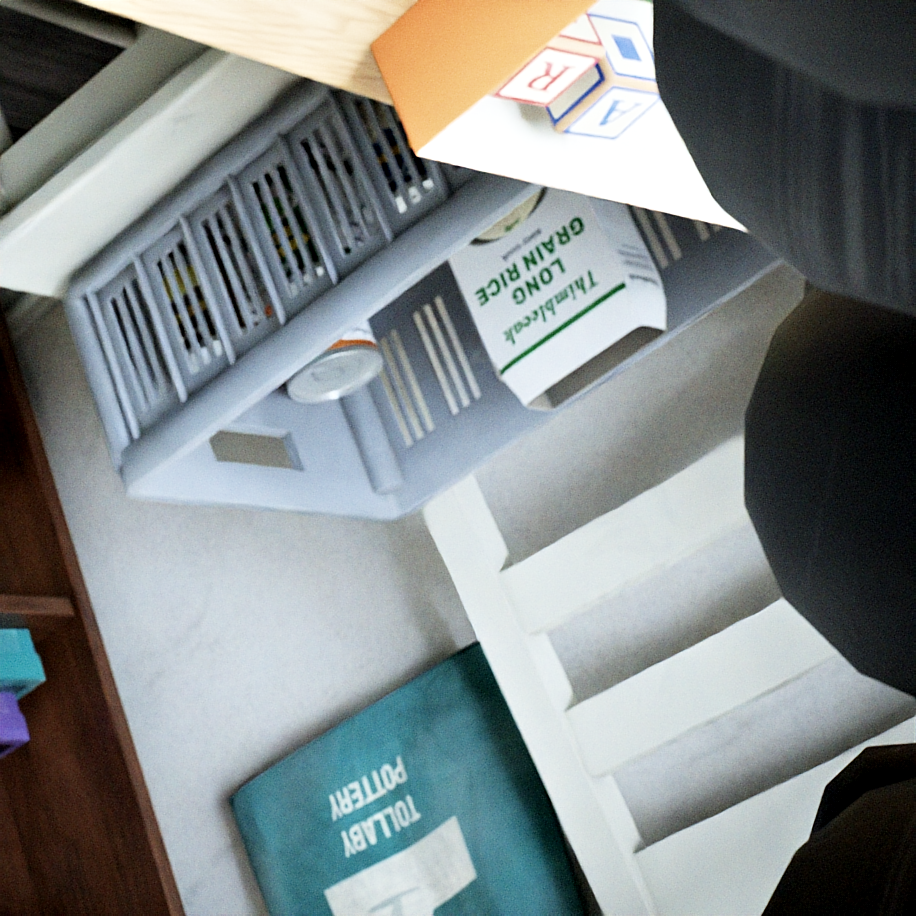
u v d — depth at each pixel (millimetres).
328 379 1512
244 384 1334
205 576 1973
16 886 2004
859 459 56
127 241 1423
